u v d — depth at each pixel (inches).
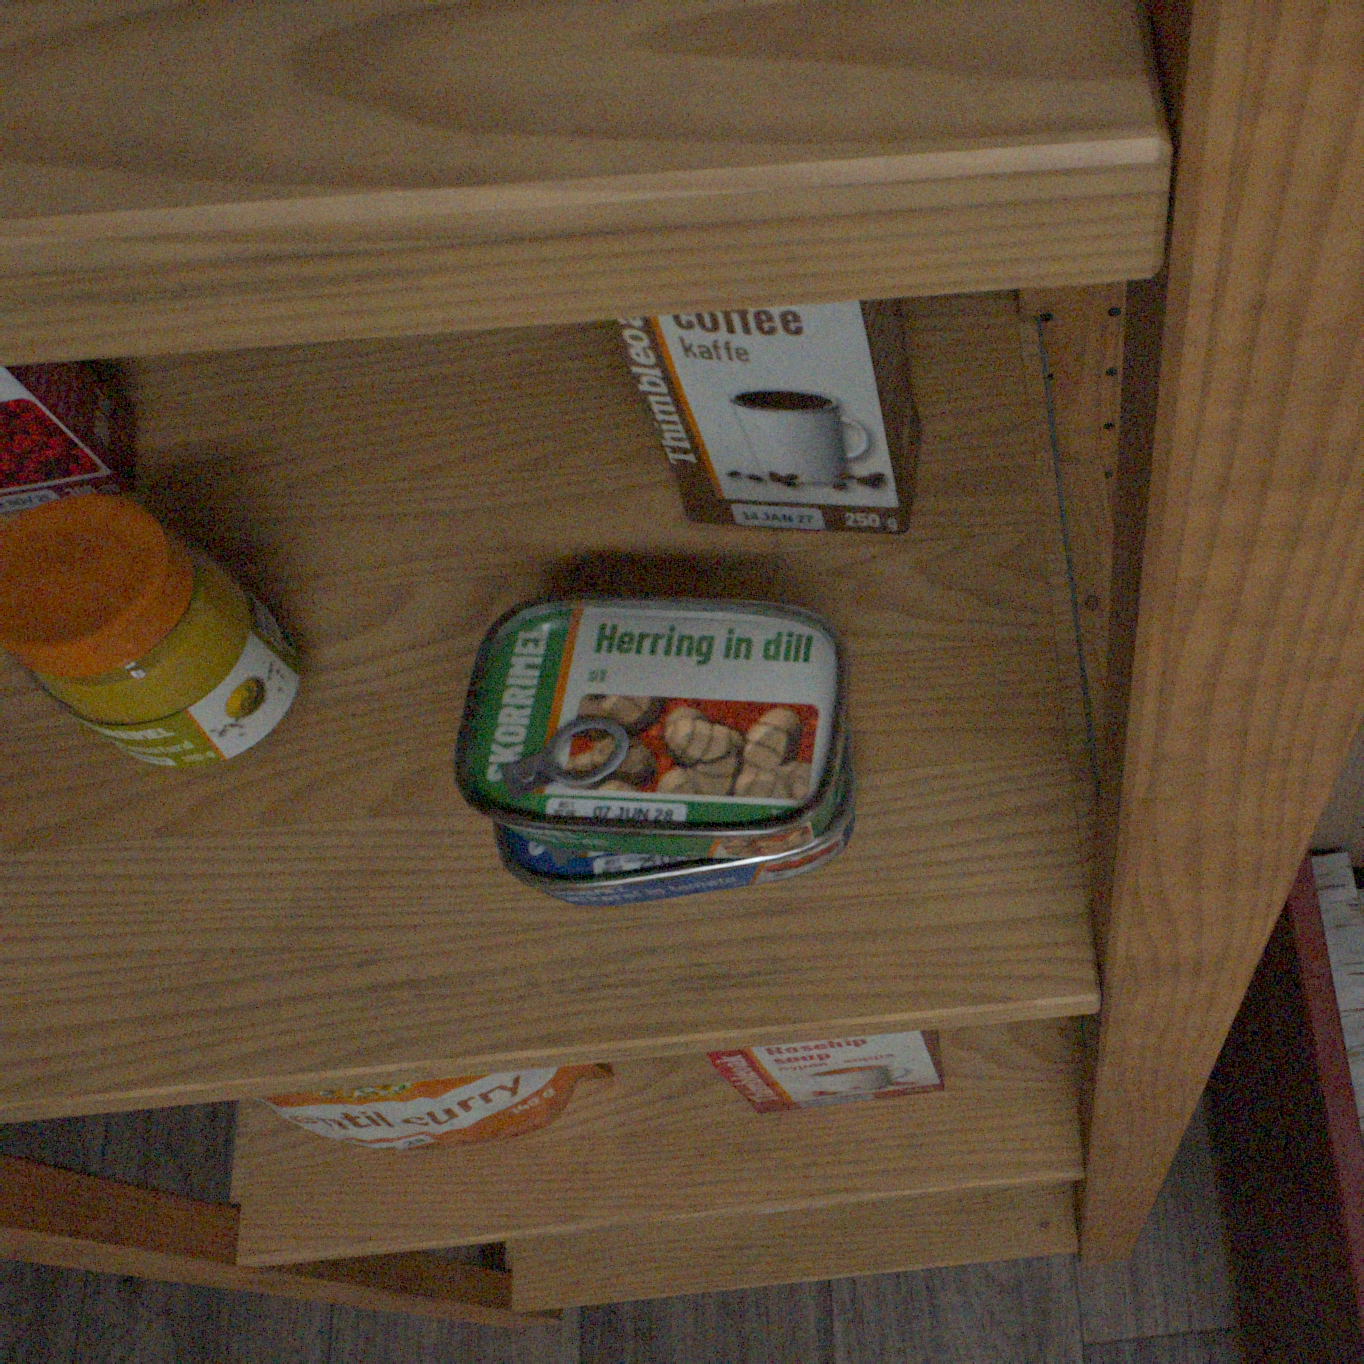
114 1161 48.21
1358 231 5.66
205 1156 48.30
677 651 15.67
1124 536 8.75
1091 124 5.31
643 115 5.31
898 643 18.01
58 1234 23.21
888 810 17.16
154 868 16.80
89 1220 24.00
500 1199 28.55
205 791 17.18
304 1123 26.39
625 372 19.54
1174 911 13.42
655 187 5.22
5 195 5.14
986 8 5.53
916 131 5.29
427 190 5.17
